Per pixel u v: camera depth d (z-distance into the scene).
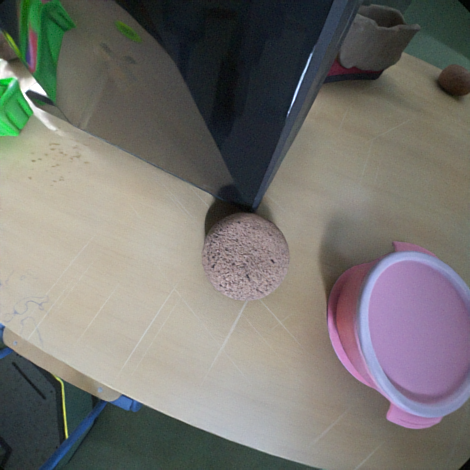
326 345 0.165
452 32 1.372
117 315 0.165
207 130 0.118
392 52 0.262
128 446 0.663
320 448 0.136
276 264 0.140
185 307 0.171
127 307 0.168
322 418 0.144
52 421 0.483
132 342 0.158
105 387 0.377
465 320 0.137
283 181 0.225
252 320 0.170
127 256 0.184
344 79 0.308
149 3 0.068
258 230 0.149
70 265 0.177
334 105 0.284
